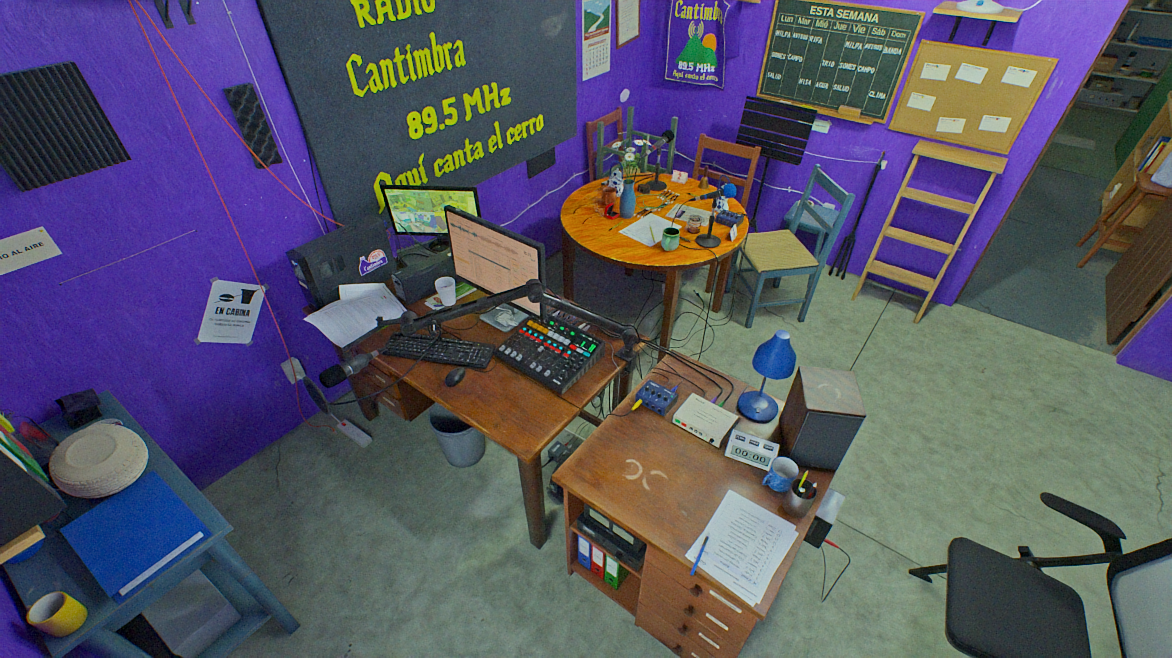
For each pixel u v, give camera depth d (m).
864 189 3.544
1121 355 3.196
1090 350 3.296
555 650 2.041
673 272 2.682
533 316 2.140
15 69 1.540
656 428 1.880
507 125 3.135
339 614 2.136
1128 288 3.381
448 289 2.316
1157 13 5.727
